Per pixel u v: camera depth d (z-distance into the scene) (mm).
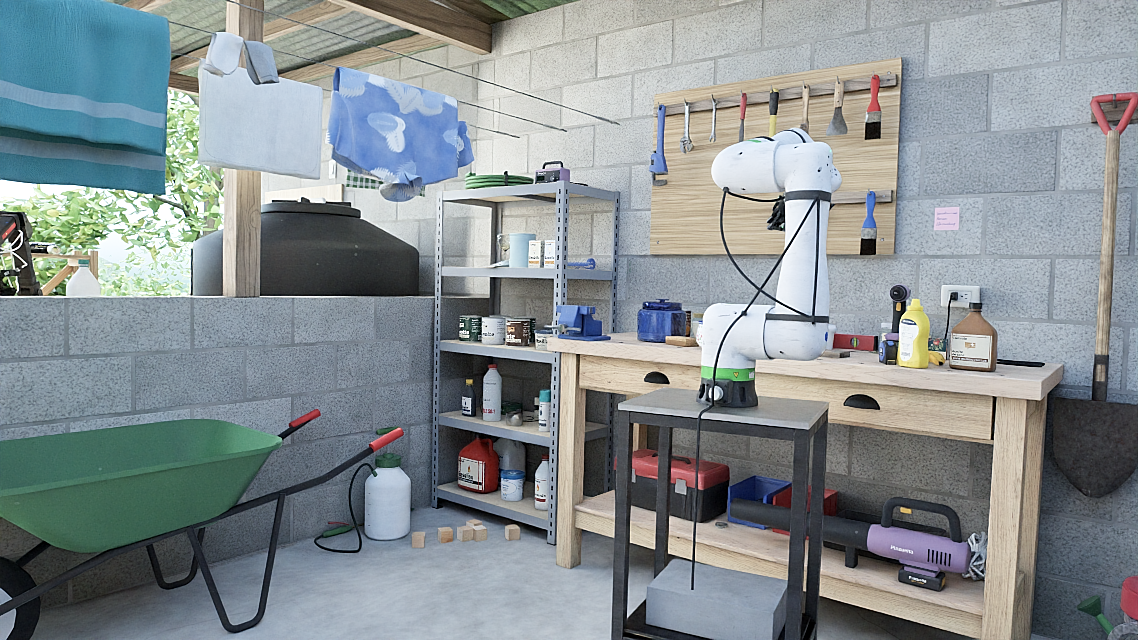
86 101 1897
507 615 2414
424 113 2799
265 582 2298
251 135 2577
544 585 2663
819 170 1732
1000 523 1916
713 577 1961
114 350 2450
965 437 1988
